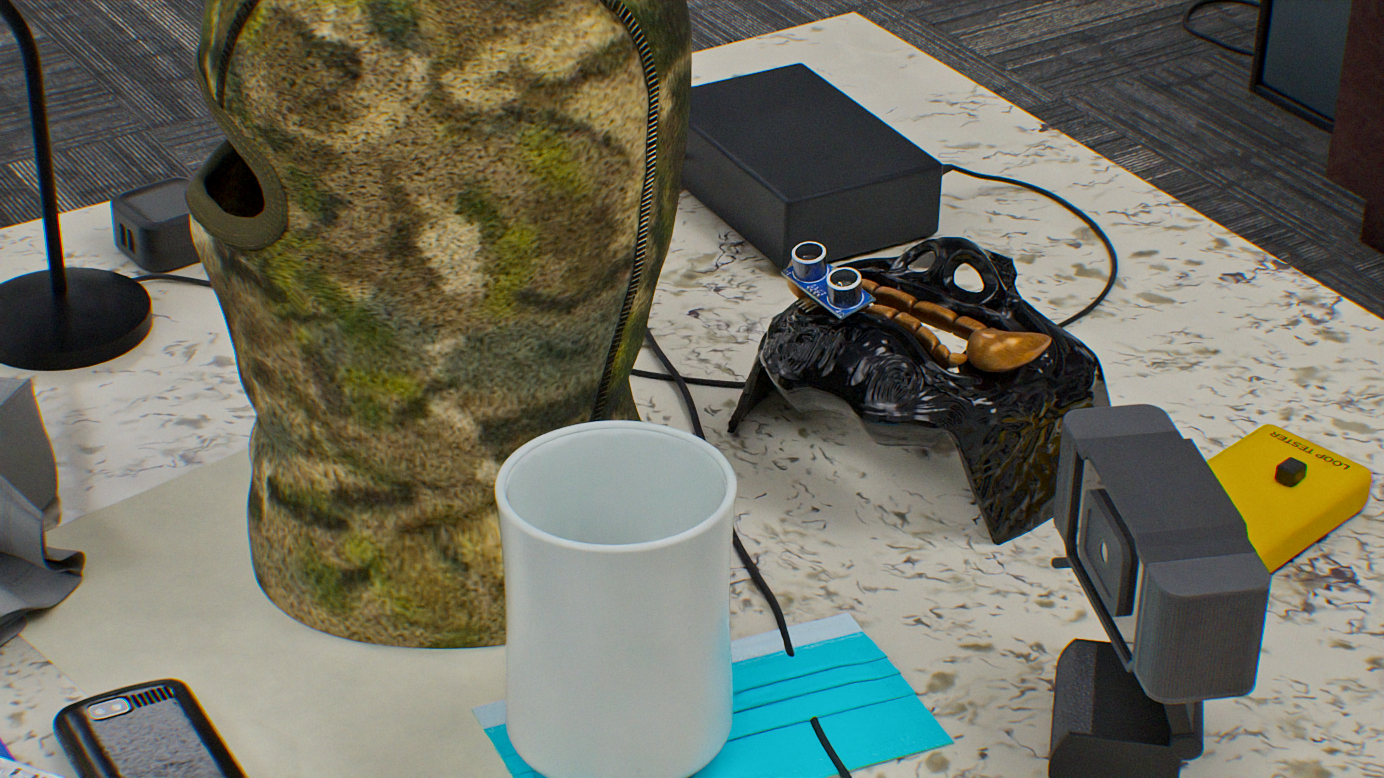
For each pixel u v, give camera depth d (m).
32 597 1.181
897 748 1.113
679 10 1.091
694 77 1.670
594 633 1.034
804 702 1.133
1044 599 1.207
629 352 1.153
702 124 1.508
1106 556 1.064
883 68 1.687
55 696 1.133
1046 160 1.582
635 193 1.091
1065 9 3.637
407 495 1.140
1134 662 1.040
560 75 1.043
